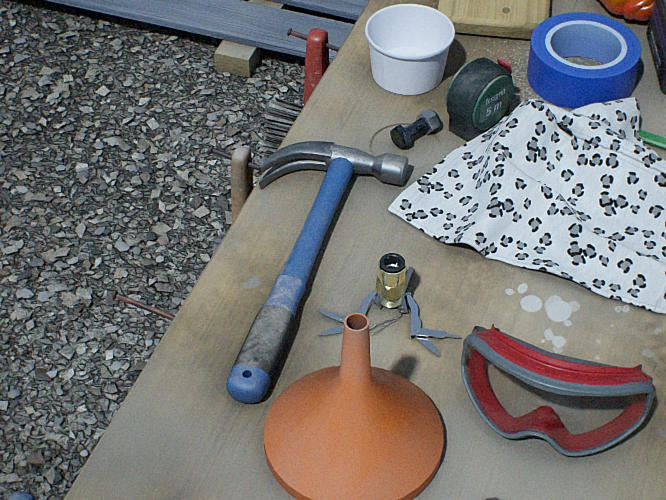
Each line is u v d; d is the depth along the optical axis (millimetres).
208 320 1257
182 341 1239
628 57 1464
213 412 1182
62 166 2600
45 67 2811
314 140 1436
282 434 1128
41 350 2284
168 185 2571
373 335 1245
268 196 1375
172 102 2743
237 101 2747
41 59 2842
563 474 1138
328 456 1098
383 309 1268
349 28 2811
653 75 1517
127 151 2639
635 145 1348
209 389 1200
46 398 2212
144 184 2573
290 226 1345
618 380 1121
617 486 1130
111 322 2330
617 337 1245
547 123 1374
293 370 1216
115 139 2655
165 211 2521
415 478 1111
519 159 1360
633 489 1127
